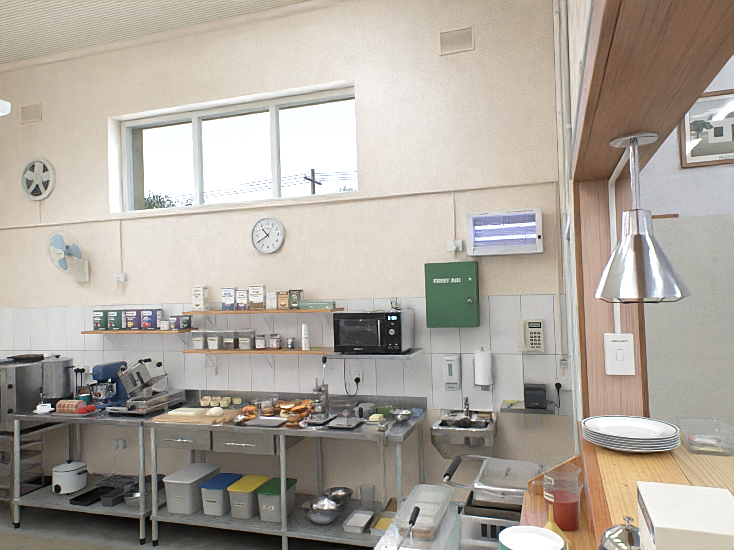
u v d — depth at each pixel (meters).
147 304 4.911
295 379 4.430
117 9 4.457
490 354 3.828
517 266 3.891
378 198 4.233
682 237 2.135
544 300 3.823
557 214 3.811
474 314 3.828
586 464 1.321
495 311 3.929
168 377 4.825
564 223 3.296
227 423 3.889
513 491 1.944
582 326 1.658
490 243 3.935
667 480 1.209
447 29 4.067
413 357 4.118
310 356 4.390
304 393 4.377
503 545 0.540
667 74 0.808
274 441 3.736
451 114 4.060
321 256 4.380
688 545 0.631
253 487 3.964
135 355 4.942
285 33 4.511
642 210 1.132
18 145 5.433
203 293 4.525
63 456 5.194
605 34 0.677
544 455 3.816
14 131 5.452
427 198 4.108
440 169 4.080
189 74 4.807
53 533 4.344
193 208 4.776
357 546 3.922
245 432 3.770
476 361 3.834
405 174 4.166
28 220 5.380
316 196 4.397
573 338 3.169
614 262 1.140
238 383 4.599
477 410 3.948
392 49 4.214
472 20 4.021
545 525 1.406
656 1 0.594
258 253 4.564
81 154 5.181
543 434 3.820
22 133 5.418
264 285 4.402
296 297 4.268
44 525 4.502
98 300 5.093
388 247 4.201
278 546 3.964
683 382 2.128
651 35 0.676
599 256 1.642
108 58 5.093
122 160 5.228
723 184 3.499
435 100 4.100
